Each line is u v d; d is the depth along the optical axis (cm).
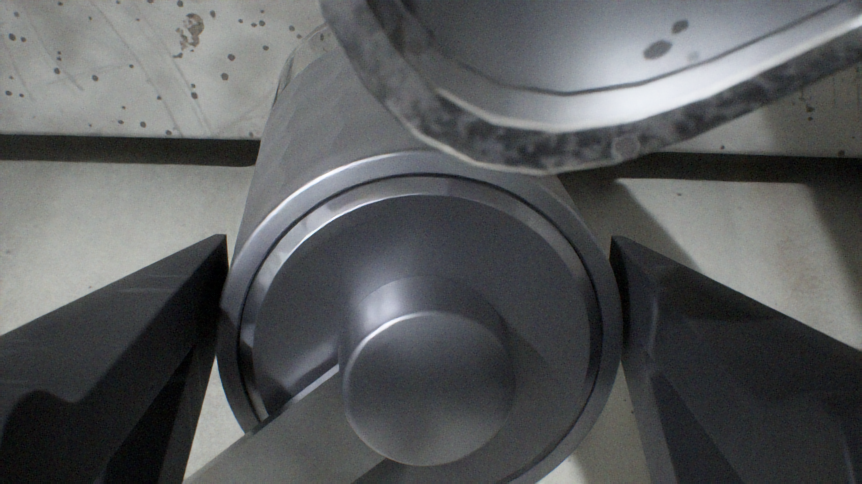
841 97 34.1
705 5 9.5
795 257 35.7
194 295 15.2
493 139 9.3
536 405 15.7
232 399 15.6
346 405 14.3
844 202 37.5
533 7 9.7
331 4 8.6
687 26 9.4
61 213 38.1
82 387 11.8
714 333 13.3
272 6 33.6
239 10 33.7
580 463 30.4
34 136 41.1
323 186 14.8
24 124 37.1
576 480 30.0
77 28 34.6
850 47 8.5
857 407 10.0
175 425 14.7
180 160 39.9
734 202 37.7
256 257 15.0
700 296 14.4
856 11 8.5
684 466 14.3
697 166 39.0
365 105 17.8
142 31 34.5
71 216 38.0
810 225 36.8
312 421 15.0
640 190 38.2
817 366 12.4
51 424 10.7
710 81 9.0
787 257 35.8
